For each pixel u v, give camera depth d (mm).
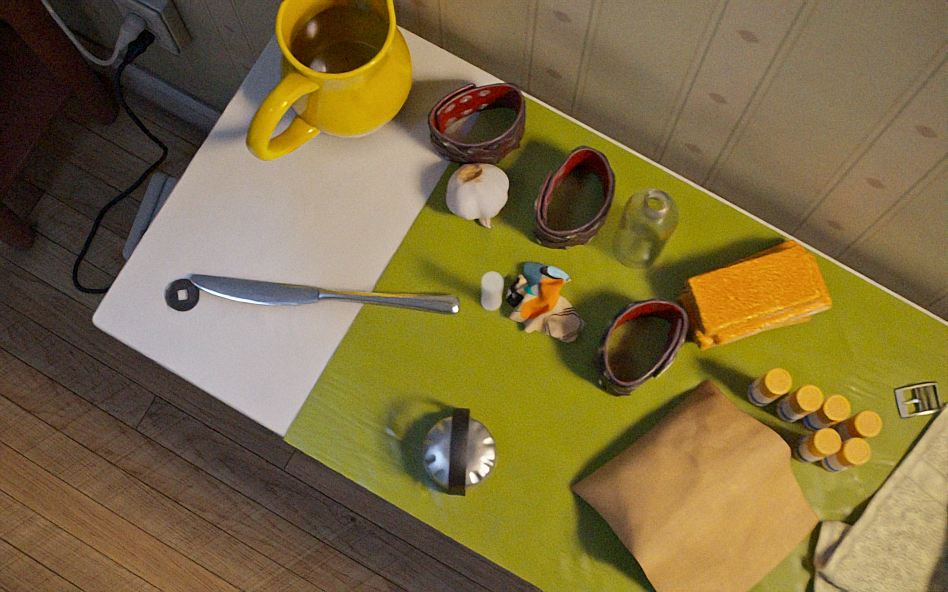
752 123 943
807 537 1001
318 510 1801
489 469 990
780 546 994
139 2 1430
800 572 995
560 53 1013
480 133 1073
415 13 1097
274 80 1085
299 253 1053
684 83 943
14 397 1837
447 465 988
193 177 1067
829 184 966
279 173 1067
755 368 1030
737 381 1027
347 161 1069
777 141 948
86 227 1891
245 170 1068
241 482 1810
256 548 1790
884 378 1027
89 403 1835
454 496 1010
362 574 1782
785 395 1025
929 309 1082
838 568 972
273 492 1807
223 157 1071
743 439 961
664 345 1034
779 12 781
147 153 1914
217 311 1043
